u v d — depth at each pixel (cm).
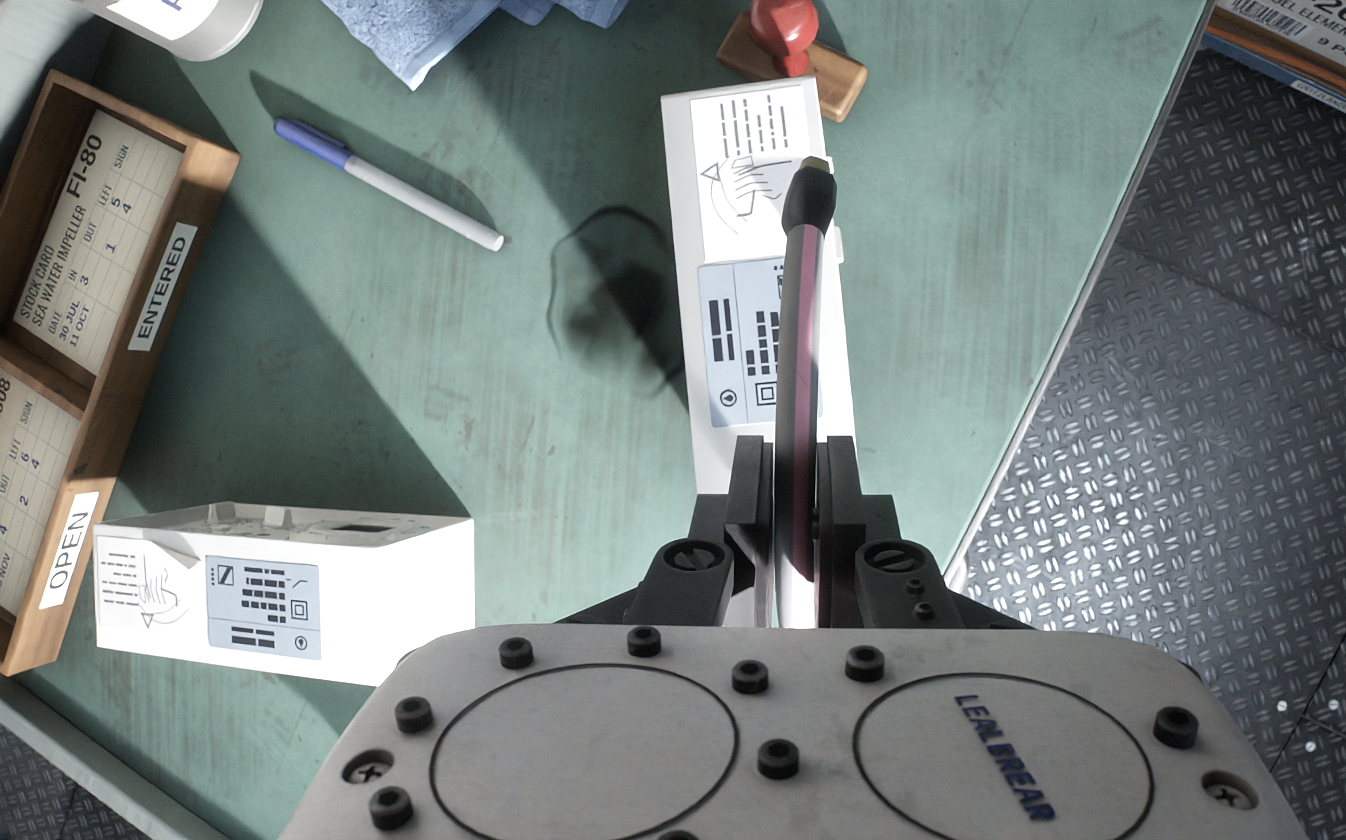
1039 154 38.1
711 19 40.5
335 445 43.9
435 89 42.9
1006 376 38.4
